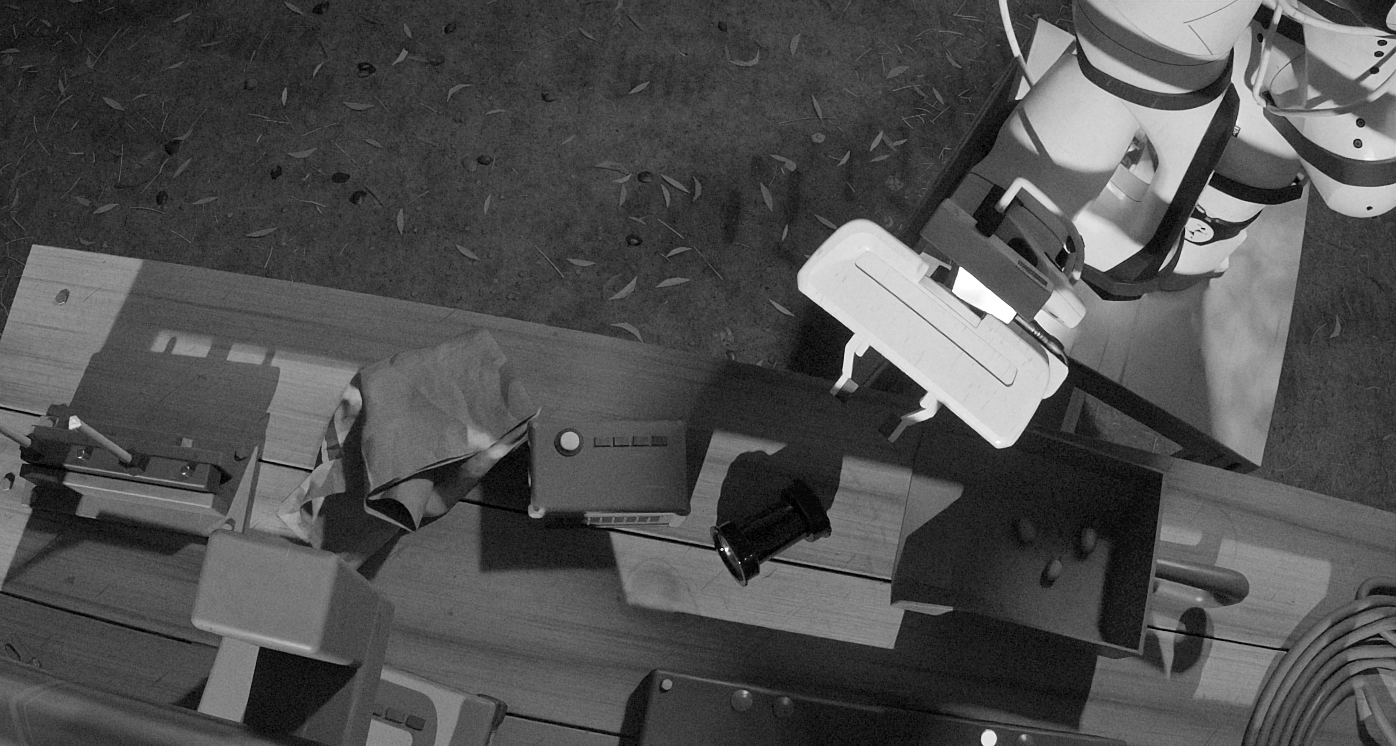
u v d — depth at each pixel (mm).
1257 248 1014
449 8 1967
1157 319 997
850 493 866
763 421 881
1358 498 1705
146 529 875
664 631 846
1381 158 629
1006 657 832
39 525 878
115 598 863
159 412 897
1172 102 581
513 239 1853
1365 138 628
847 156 1875
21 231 1888
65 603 863
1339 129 641
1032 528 836
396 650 849
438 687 709
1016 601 839
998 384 746
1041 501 857
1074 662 829
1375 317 1788
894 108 1898
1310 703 801
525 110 1910
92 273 928
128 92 1949
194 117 1928
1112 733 814
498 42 1945
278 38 1964
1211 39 523
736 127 1893
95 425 888
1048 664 829
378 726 703
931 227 653
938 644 837
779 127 1892
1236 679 818
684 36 1939
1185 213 675
